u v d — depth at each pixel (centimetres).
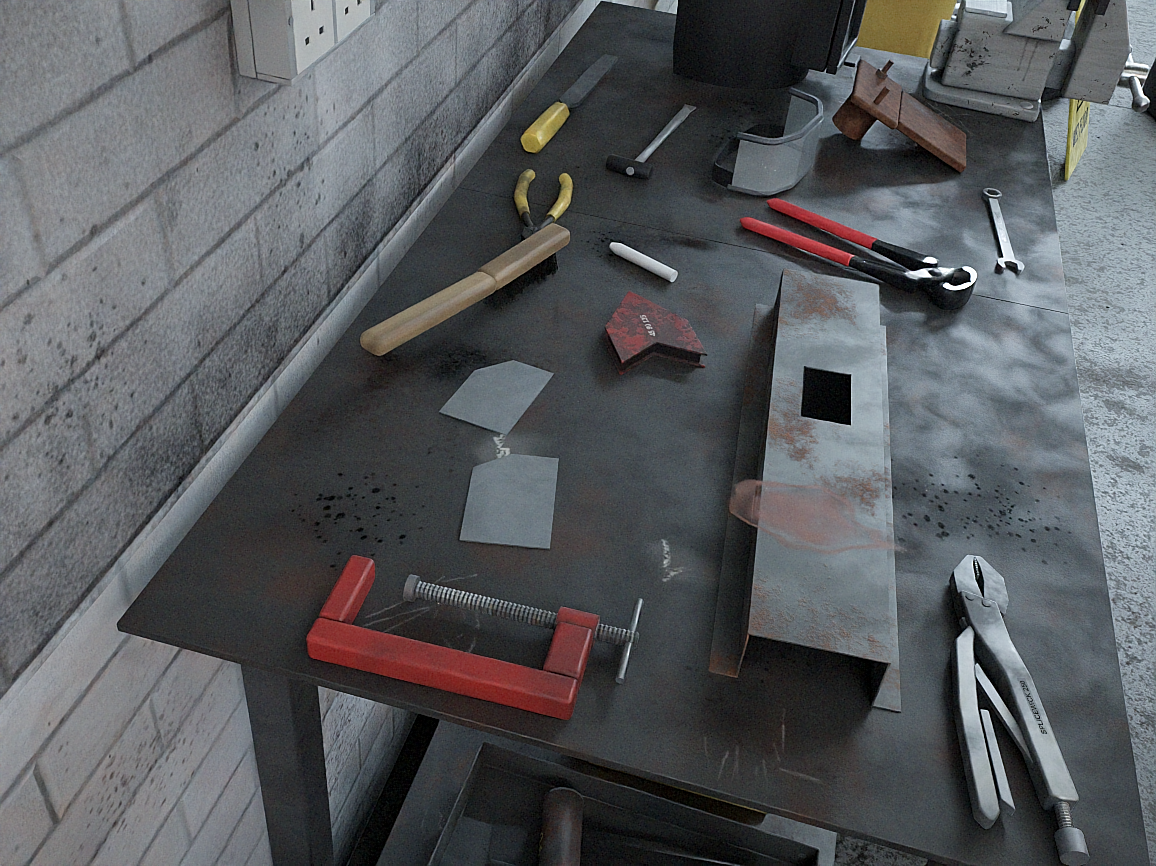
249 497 82.5
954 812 67.4
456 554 79.9
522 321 103.1
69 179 62.6
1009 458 93.9
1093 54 144.0
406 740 172.0
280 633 73.1
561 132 134.5
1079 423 98.6
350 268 105.4
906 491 89.5
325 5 79.1
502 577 78.6
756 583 74.1
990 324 109.8
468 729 150.6
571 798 138.0
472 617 75.6
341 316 105.9
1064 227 321.7
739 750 69.3
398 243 116.6
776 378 92.1
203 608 74.2
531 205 120.1
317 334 101.3
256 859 118.7
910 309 110.6
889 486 89.6
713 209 123.0
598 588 78.6
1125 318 286.2
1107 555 218.0
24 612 68.0
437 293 97.6
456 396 93.6
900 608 79.7
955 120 147.3
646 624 76.4
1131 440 247.0
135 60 65.9
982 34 146.6
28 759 72.2
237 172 80.5
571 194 121.1
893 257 116.4
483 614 75.8
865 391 91.8
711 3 142.5
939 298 110.3
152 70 67.8
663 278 111.1
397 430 89.7
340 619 71.9
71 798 78.6
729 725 70.7
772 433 86.5
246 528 80.0
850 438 86.9
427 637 73.9
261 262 87.3
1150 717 188.6
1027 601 81.4
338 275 102.9
